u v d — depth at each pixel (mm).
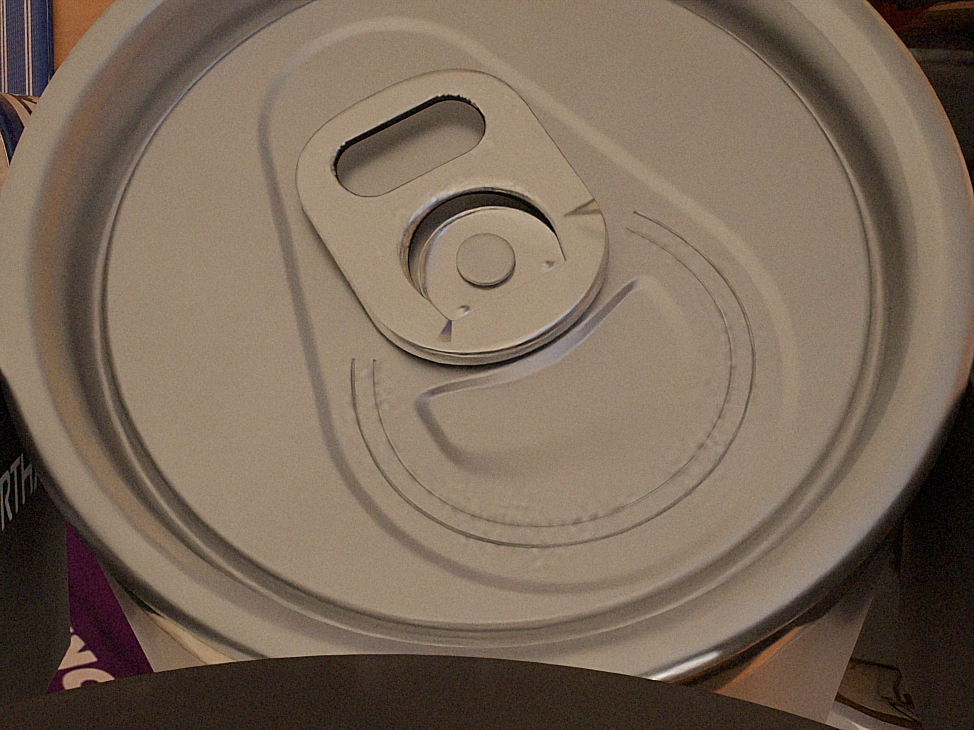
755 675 127
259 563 124
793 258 132
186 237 134
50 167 131
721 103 137
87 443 123
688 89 138
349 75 139
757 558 125
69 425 124
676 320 131
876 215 135
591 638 117
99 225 136
